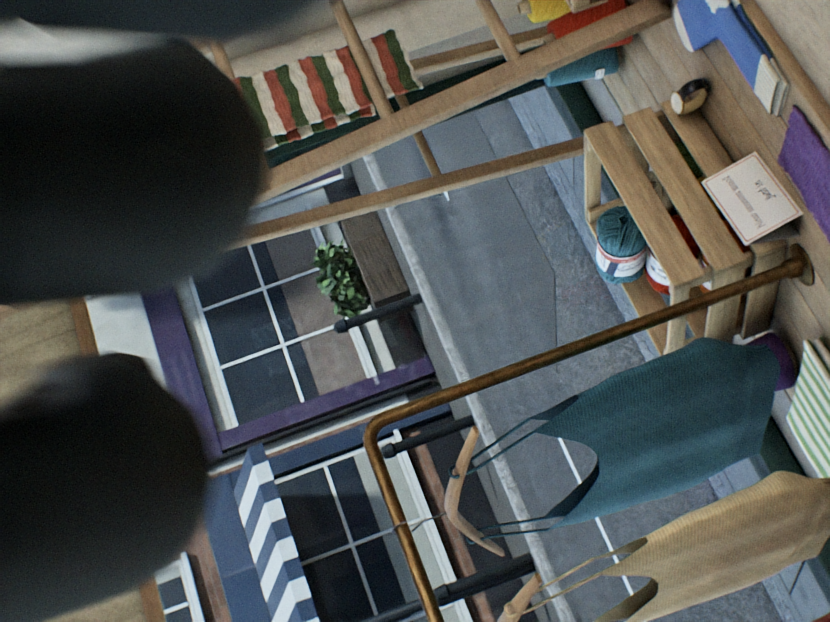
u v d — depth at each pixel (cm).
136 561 8.5
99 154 7.5
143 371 9.5
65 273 7.8
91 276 7.9
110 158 7.6
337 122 233.6
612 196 275.3
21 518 8.0
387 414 196.0
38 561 8.1
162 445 8.5
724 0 191.4
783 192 198.3
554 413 177.6
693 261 205.2
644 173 221.1
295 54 287.0
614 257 218.4
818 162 182.4
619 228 215.6
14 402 8.7
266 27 6.7
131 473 8.3
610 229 215.9
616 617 193.6
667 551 164.7
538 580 160.1
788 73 182.8
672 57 226.1
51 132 7.4
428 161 251.3
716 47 205.0
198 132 7.8
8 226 7.4
